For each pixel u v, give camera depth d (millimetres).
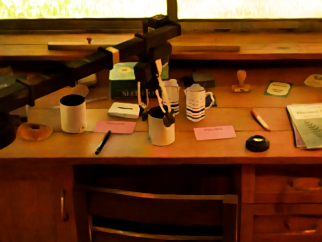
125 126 2878
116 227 3635
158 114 2797
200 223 2185
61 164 2738
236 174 3034
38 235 2912
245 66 3282
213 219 2177
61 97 3063
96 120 2920
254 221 2870
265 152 2731
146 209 2179
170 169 3413
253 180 2783
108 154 2735
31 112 2974
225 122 2895
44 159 2729
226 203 2138
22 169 2778
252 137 2750
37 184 2814
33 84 2200
